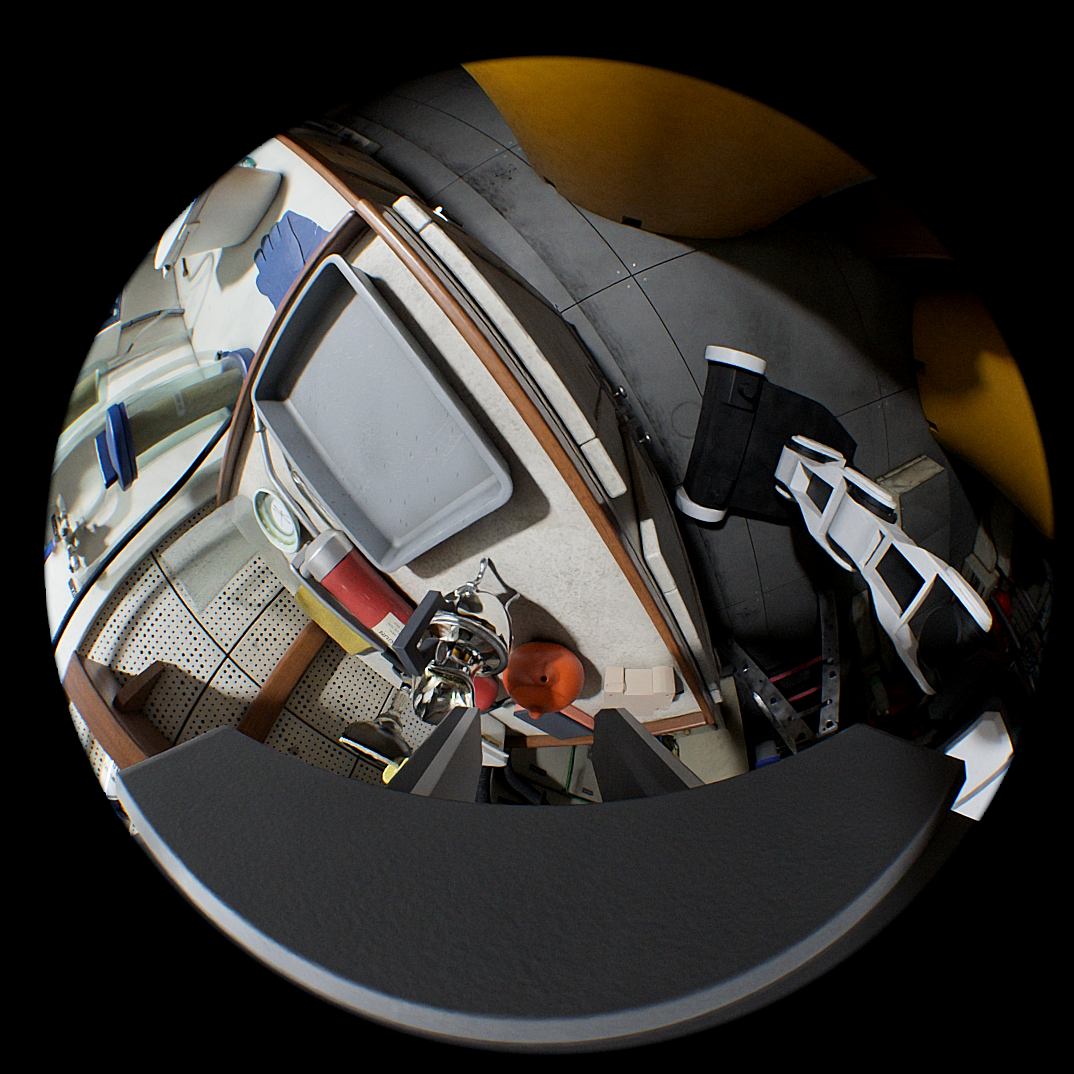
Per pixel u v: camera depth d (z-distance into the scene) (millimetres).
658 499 597
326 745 385
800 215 313
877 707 959
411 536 273
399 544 281
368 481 245
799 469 643
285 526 298
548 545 261
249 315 221
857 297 440
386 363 180
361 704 486
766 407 731
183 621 235
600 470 221
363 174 213
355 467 238
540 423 177
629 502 324
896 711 966
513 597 293
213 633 283
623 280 711
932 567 211
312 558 251
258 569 396
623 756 53
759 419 760
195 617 261
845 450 716
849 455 705
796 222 348
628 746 55
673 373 878
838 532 464
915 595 260
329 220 148
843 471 450
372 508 263
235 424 199
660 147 153
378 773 440
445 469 228
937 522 621
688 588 461
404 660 157
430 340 171
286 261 172
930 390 431
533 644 322
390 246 108
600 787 66
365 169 215
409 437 215
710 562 1302
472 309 152
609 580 273
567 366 294
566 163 302
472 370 183
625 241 616
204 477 303
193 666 228
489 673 243
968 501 598
